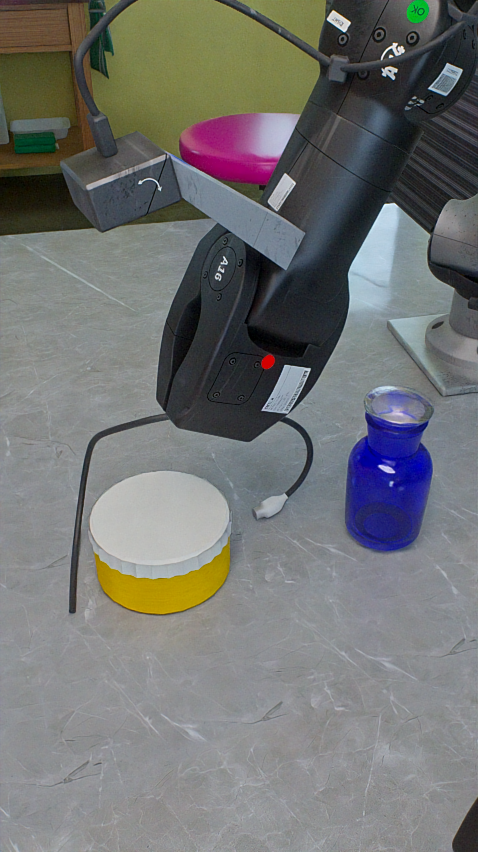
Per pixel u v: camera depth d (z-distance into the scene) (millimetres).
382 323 834
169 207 3316
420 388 728
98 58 3287
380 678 465
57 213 3260
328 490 608
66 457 643
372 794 407
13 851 383
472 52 418
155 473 549
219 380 451
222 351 439
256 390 468
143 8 3391
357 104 402
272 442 659
